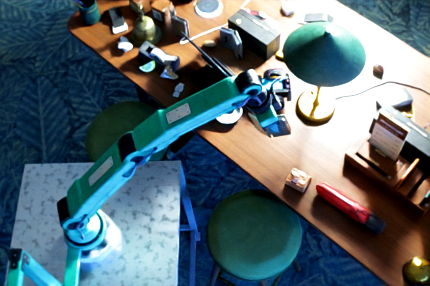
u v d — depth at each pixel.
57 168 1.922
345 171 1.743
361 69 1.579
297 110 1.865
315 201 1.698
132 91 3.052
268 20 2.054
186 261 2.556
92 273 1.727
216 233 1.917
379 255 1.601
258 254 1.869
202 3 2.115
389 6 3.284
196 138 2.882
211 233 1.927
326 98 1.859
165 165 1.907
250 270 1.853
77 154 2.870
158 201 1.841
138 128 1.382
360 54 1.586
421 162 1.702
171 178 1.882
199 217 2.663
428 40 3.140
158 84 1.947
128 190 1.867
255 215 1.938
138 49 2.032
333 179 1.731
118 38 2.065
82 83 3.100
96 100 3.035
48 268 1.740
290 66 1.593
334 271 2.496
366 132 1.758
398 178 1.672
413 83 1.899
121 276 1.718
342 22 2.052
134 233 1.789
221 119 1.848
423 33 3.168
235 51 1.966
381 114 1.589
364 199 1.692
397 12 3.258
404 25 3.204
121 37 2.020
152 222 1.805
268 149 1.796
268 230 1.908
